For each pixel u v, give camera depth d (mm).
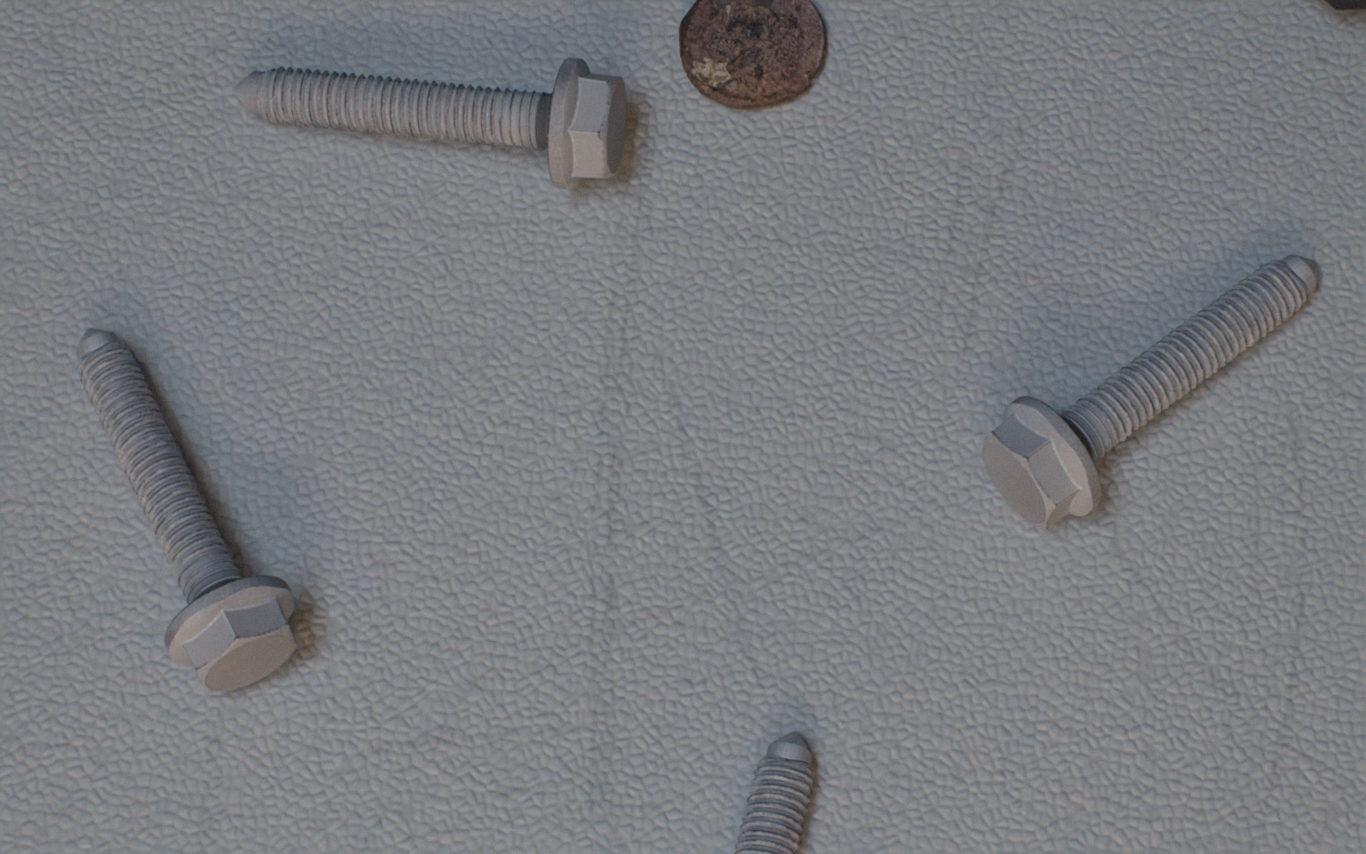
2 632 454
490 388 464
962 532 457
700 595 455
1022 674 451
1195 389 463
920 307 467
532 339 466
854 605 454
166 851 444
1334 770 447
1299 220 471
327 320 467
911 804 446
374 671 452
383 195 473
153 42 480
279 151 475
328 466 461
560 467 460
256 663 443
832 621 453
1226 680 450
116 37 481
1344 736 448
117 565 457
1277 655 451
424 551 457
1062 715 449
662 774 447
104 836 445
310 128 476
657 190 473
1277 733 448
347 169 474
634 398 463
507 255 470
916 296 468
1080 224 471
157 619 454
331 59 479
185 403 464
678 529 458
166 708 450
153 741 449
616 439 462
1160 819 445
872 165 474
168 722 450
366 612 454
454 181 473
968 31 480
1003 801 446
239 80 479
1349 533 457
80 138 476
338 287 469
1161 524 457
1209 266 469
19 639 454
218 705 451
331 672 452
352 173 474
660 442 461
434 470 460
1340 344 465
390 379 464
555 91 458
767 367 465
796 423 462
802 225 471
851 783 447
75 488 460
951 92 477
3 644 453
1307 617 453
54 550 457
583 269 469
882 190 473
